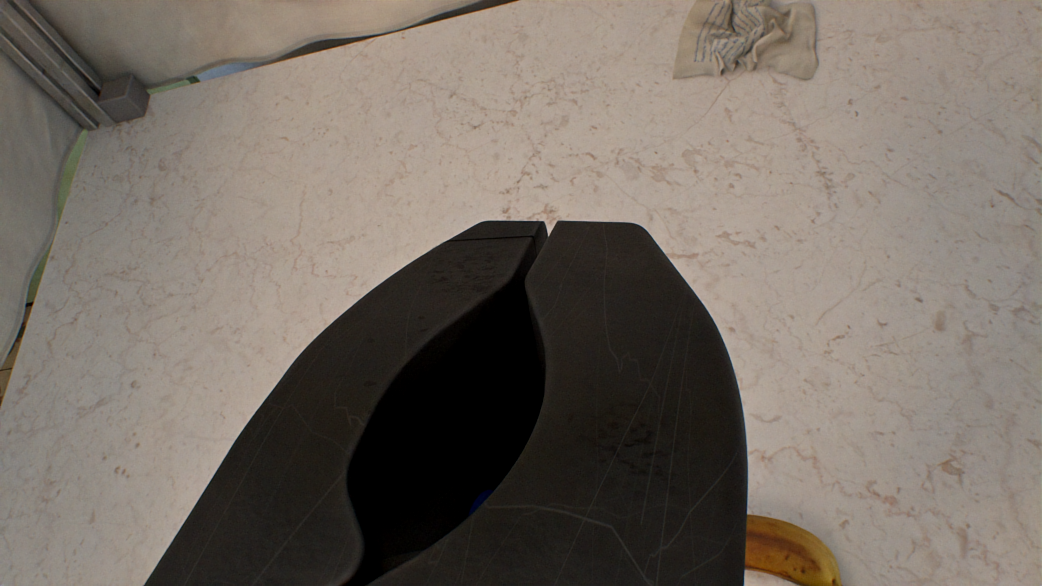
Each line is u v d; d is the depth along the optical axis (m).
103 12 0.863
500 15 0.860
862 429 0.540
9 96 0.859
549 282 0.122
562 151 0.737
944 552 0.489
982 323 0.555
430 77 0.838
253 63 1.084
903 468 0.520
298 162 0.825
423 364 0.111
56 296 0.818
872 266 0.598
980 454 0.512
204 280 0.774
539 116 0.768
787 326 0.592
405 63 0.861
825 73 0.703
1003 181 0.605
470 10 1.033
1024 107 0.633
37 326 0.803
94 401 0.732
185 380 0.716
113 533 0.654
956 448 0.518
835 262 0.608
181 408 0.701
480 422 0.130
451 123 0.795
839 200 0.634
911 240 0.601
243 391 0.693
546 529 0.083
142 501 0.663
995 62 0.662
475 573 0.080
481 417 0.129
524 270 0.133
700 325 0.106
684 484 0.084
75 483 0.690
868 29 0.716
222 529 0.089
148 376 0.730
